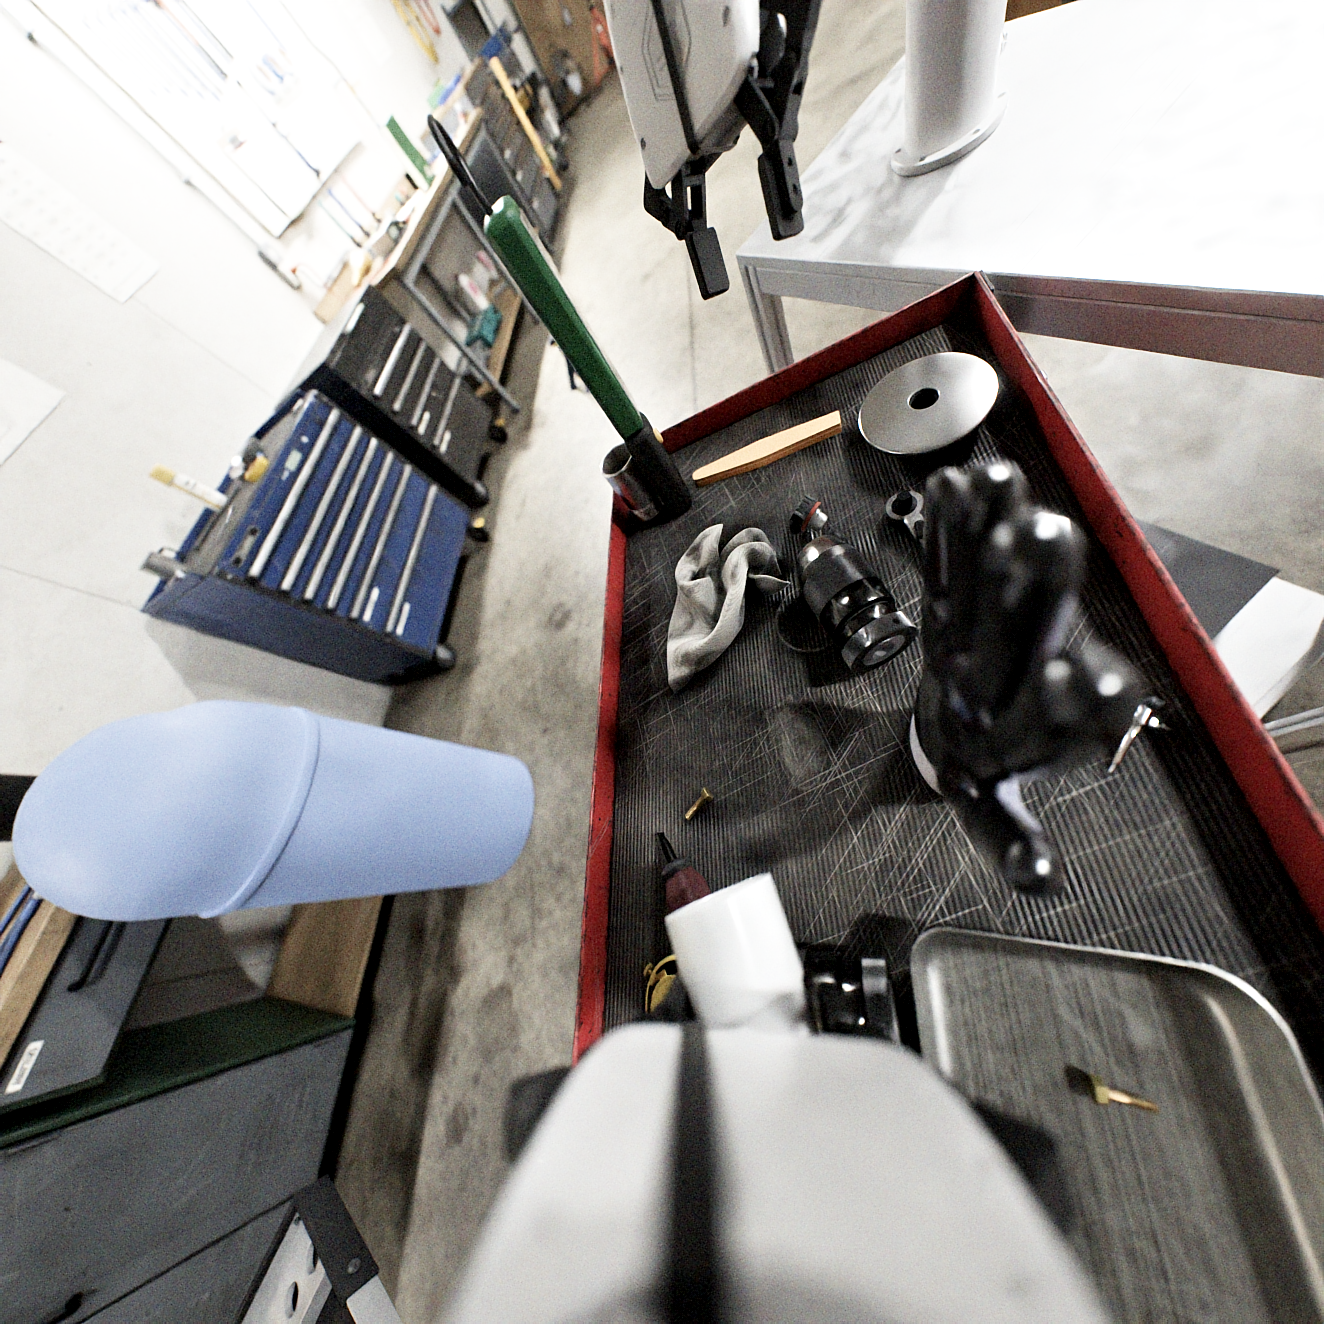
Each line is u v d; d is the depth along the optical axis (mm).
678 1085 76
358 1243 497
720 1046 107
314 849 953
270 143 2277
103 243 1642
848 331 1680
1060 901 234
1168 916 214
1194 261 312
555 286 295
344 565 1667
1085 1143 192
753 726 357
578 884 1332
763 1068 95
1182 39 391
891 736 304
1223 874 210
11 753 1259
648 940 332
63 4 1657
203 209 1963
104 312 1610
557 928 1310
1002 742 121
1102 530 283
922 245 453
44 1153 841
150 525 1610
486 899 1483
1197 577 713
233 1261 1026
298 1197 525
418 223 2348
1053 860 121
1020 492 106
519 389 3075
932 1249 54
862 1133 75
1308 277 274
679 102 245
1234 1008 180
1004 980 223
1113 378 1133
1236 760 217
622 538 521
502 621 2075
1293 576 832
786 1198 60
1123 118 390
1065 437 301
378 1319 442
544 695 1733
